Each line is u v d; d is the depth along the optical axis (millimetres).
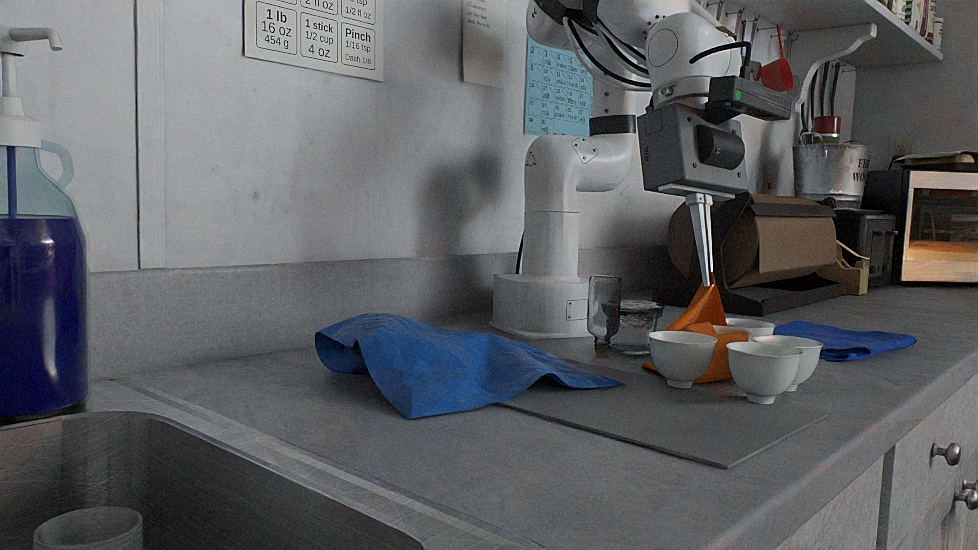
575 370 786
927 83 2431
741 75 800
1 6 681
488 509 458
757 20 1826
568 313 1042
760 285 1811
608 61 1103
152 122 788
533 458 551
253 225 892
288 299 912
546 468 531
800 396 762
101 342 752
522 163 1260
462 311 1149
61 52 721
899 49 2248
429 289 1091
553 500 475
